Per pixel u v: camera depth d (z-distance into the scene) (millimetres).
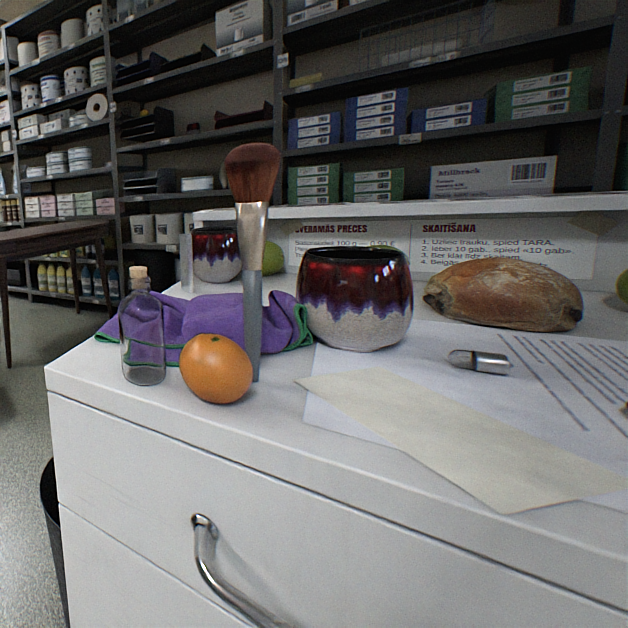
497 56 1521
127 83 2552
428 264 504
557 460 193
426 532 185
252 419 251
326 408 254
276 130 1882
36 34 3238
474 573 176
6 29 3044
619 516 163
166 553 297
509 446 206
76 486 356
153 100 2773
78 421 339
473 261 381
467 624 181
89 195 2750
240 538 252
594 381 257
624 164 1260
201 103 2557
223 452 250
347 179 1747
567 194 413
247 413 258
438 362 299
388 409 246
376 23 1849
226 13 1969
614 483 177
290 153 1862
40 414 1609
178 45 2593
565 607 159
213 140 2540
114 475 320
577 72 1284
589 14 1509
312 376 296
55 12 2883
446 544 182
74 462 352
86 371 340
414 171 1921
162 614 311
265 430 239
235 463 247
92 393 321
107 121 2524
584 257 419
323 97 2110
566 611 159
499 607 172
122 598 340
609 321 344
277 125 1876
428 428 225
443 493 182
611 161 1258
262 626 206
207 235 575
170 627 307
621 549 149
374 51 1944
